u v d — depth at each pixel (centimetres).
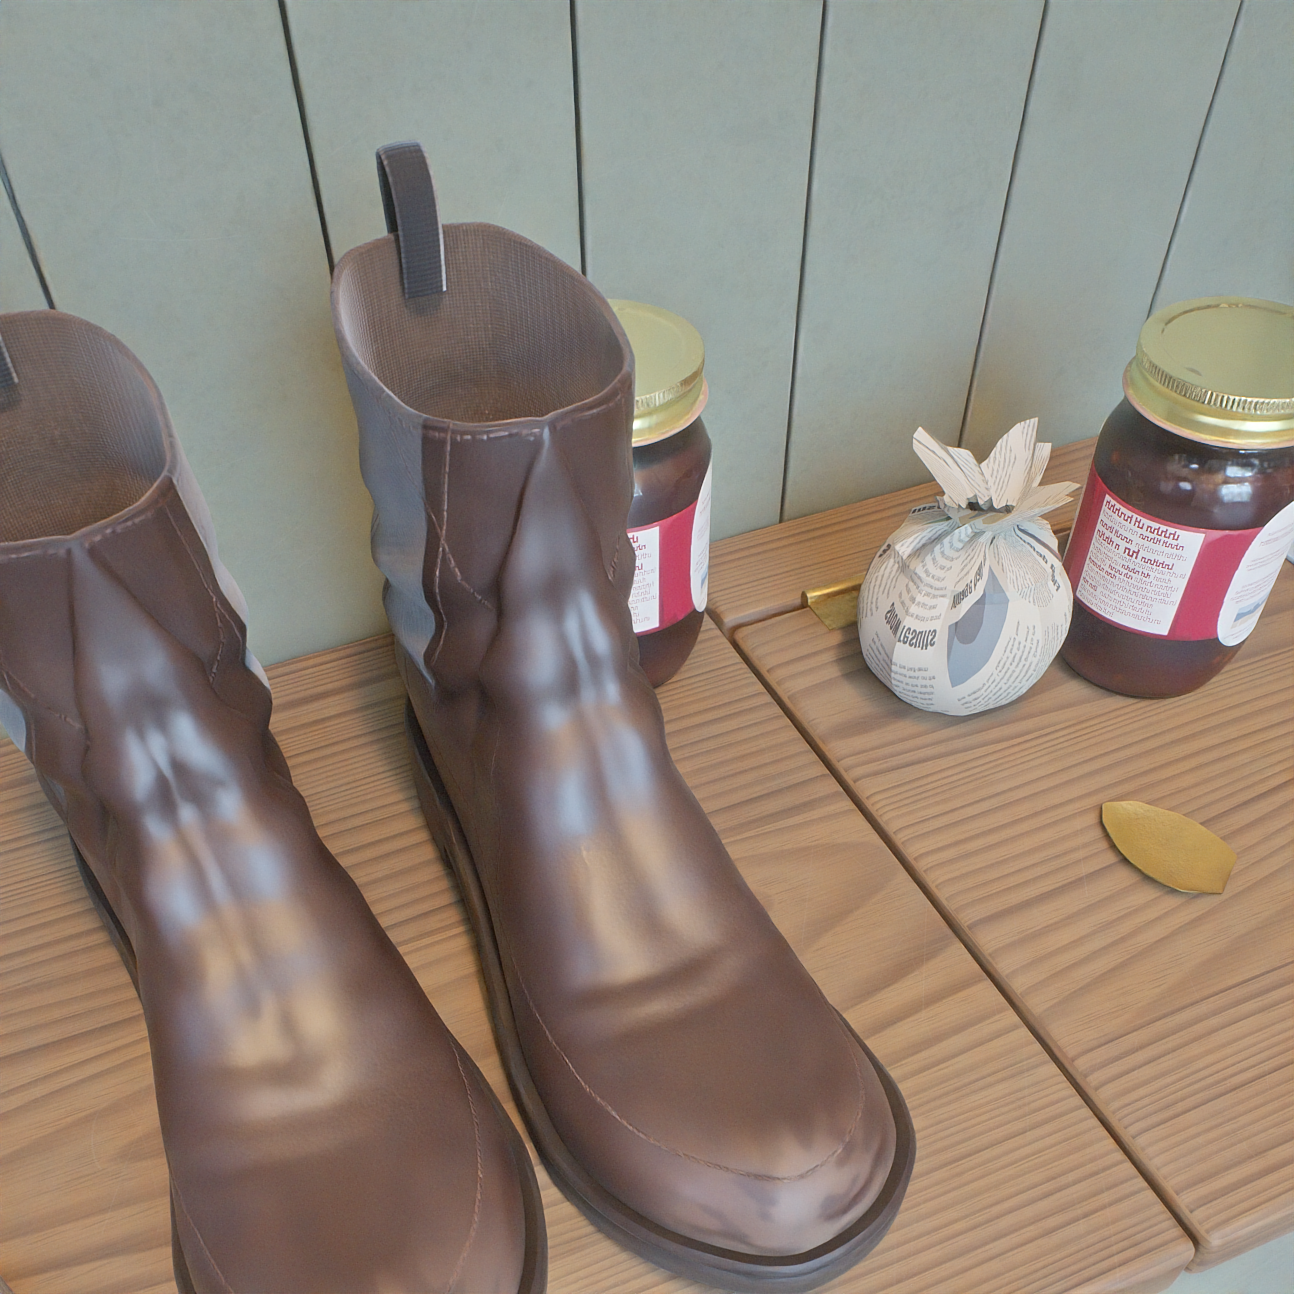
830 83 47.9
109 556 31.5
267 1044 36.4
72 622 32.3
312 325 47.0
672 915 39.4
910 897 48.2
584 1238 40.4
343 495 52.3
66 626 32.5
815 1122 36.6
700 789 51.6
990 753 52.5
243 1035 36.2
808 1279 37.2
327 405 49.4
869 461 61.5
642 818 39.3
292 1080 36.2
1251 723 53.3
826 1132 36.5
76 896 48.9
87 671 32.9
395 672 56.0
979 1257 39.8
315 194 44.7
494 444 33.5
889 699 54.5
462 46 42.4
